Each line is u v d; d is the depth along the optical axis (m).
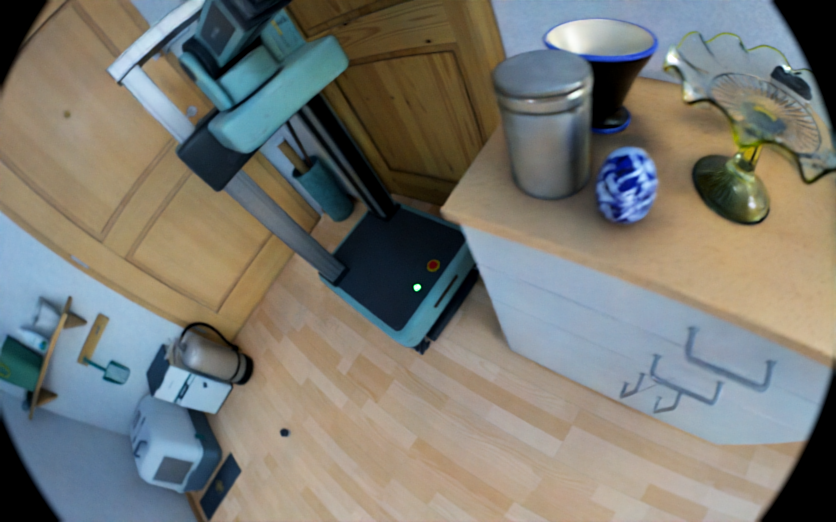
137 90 0.471
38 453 0.498
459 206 0.379
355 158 1.042
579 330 0.473
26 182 0.572
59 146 0.659
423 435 0.989
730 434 0.386
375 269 1.159
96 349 0.987
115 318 1.062
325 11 0.778
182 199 1.206
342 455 1.048
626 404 0.704
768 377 0.169
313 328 1.466
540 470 0.769
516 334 0.751
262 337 1.580
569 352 0.612
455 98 0.861
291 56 0.604
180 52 0.954
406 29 0.711
